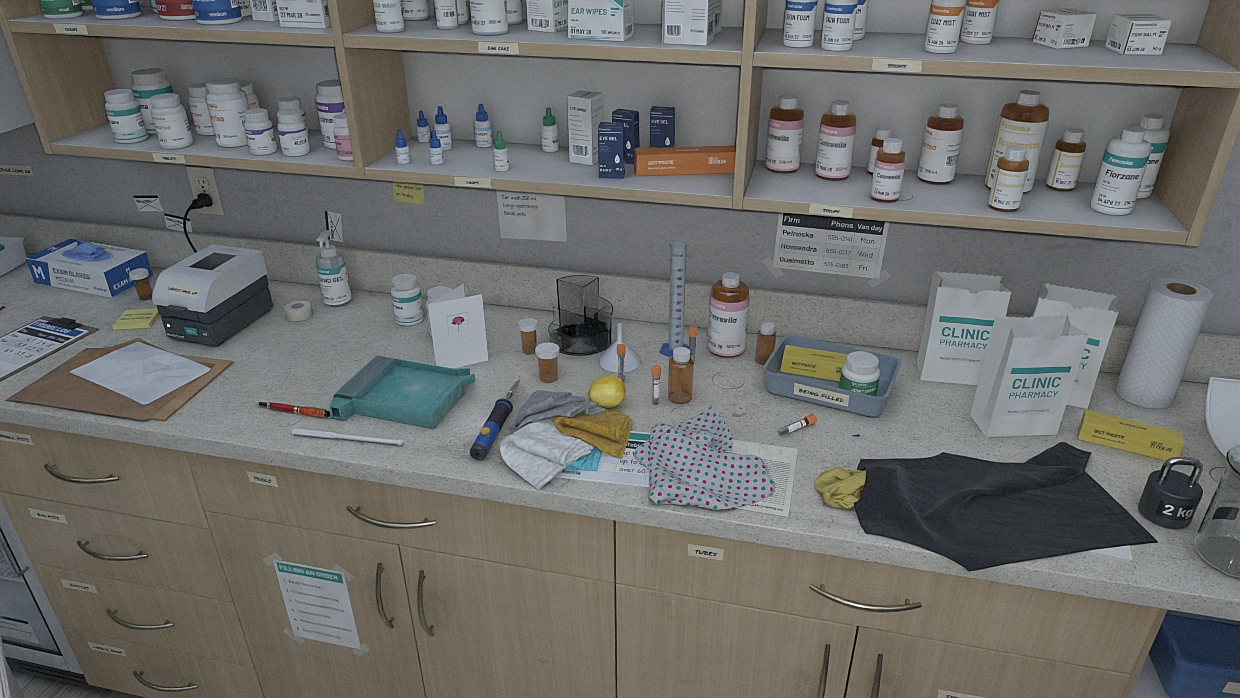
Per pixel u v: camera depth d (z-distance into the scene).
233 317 1.815
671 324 1.723
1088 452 1.451
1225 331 1.610
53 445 1.642
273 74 1.811
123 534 1.728
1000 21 1.440
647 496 1.370
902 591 1.322
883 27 1.488
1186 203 1.357
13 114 1.809
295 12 1.555
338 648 1.744
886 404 1.590
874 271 1.715
